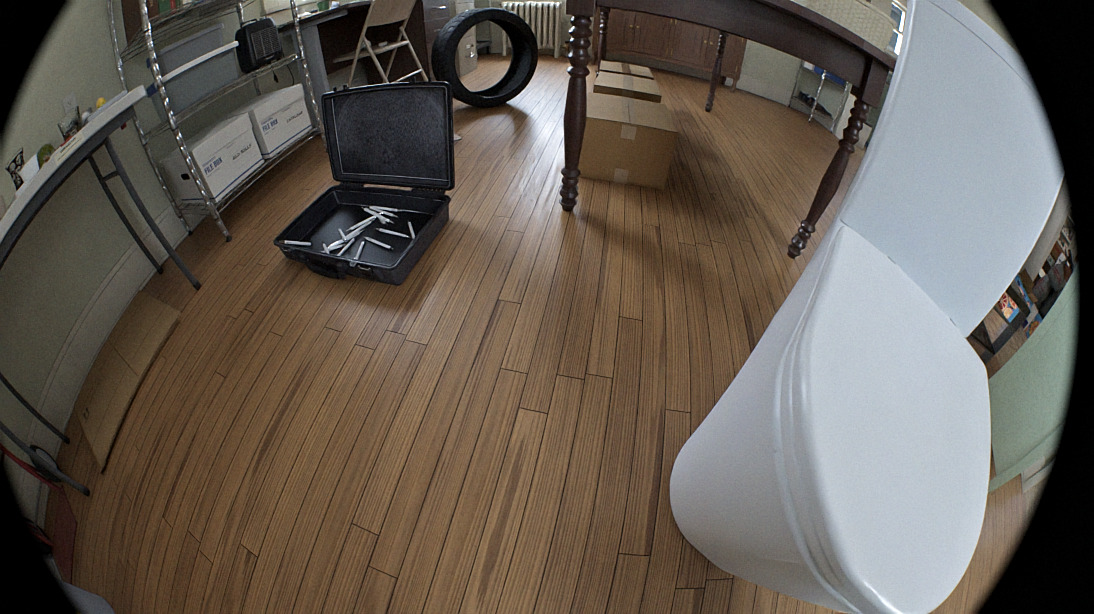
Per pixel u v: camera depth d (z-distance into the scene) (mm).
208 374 640
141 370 585
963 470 94
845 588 97
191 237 1070
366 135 966
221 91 1001
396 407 632
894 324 214
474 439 595
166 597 219
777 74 2601
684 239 980
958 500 79
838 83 1989
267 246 980
